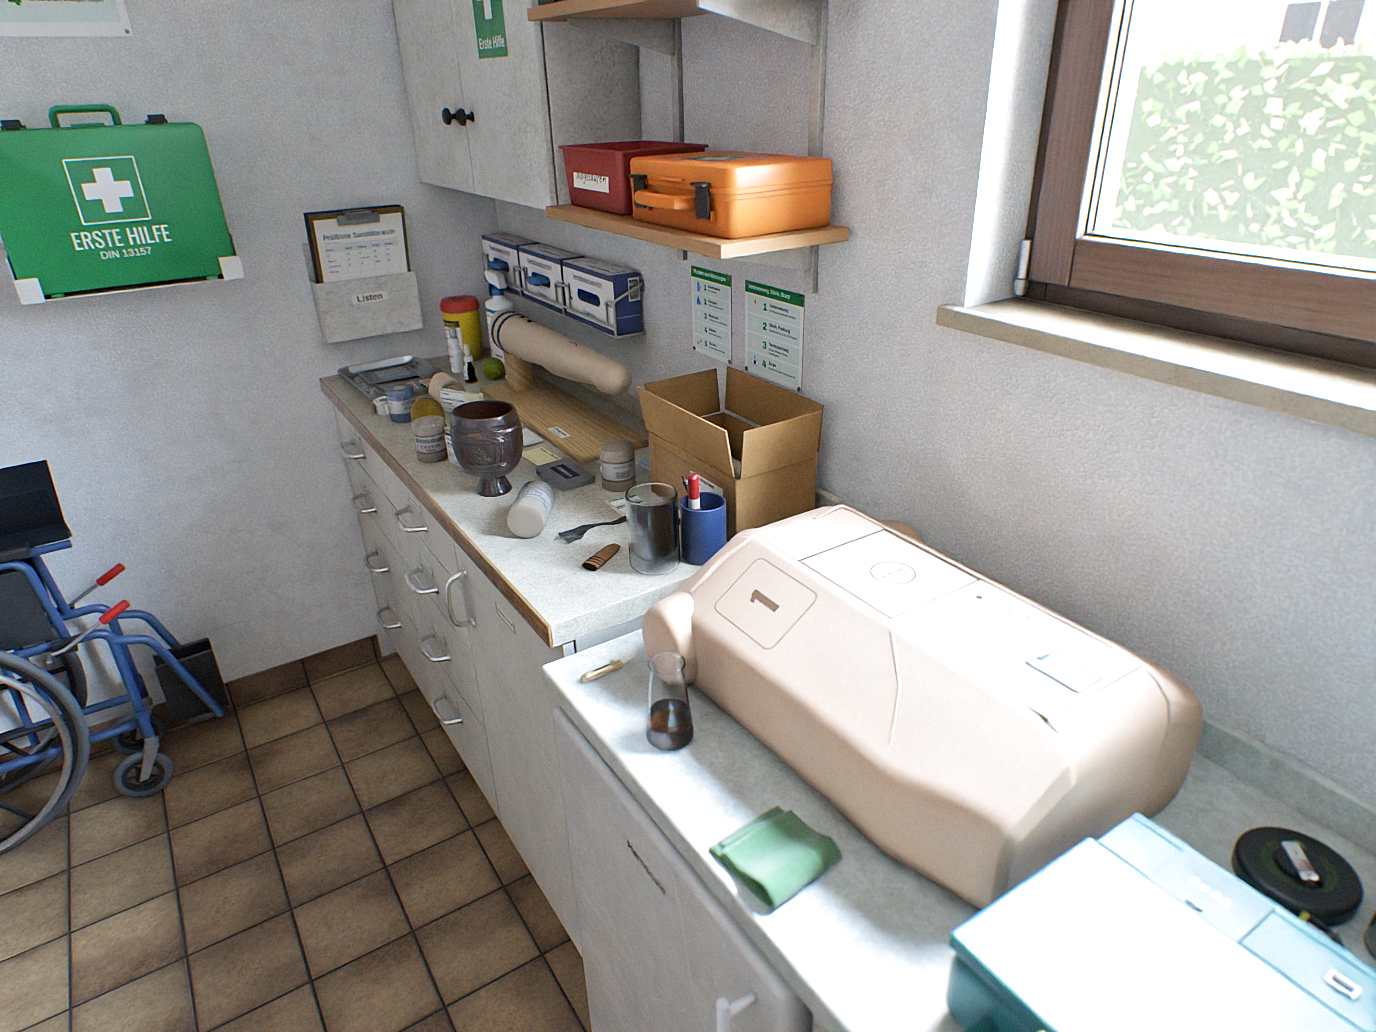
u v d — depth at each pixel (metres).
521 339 1.939
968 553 1.261
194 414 2.187
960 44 1.050
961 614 0.954
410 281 2.289
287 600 2.493
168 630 2.345
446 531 1.573
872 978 0.776
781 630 1.012
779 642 1.003
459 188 2.020
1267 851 0.859
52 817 2.059
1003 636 0.915
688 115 1.548
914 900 0.848
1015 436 1.136
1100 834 0.870
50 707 1.941
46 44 1.788
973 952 0.686
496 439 1.532
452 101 1.914
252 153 2.051
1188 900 0.737
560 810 1.500
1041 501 1.128
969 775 0.800
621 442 1.621
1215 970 0.666
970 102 1.060
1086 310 1.120
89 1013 1.686
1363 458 0.809
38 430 2.022
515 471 1.716
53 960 1.792
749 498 1.387
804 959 0.795
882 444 1.352
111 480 2.141
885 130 1.182
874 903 0.847
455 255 2.393
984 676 0.855
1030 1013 0.643
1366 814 0.876
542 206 1.670
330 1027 1.648
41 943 1.830
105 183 1.799
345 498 2.475
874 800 0.853
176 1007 1.693
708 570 1.132
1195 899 0.740
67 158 1.752
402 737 2.380
